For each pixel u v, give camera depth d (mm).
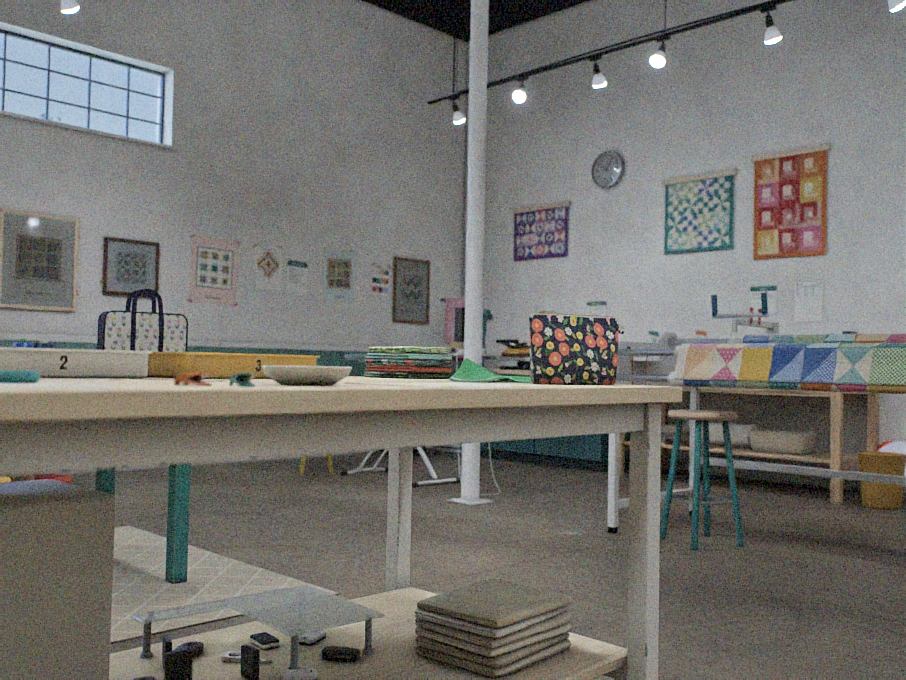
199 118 6947
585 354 1631
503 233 8679
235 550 3846
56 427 885
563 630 1671
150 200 6651
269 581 3296
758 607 3096
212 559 3642
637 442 1658
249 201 7262
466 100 9114
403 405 1167
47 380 1197
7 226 5920
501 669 1531
